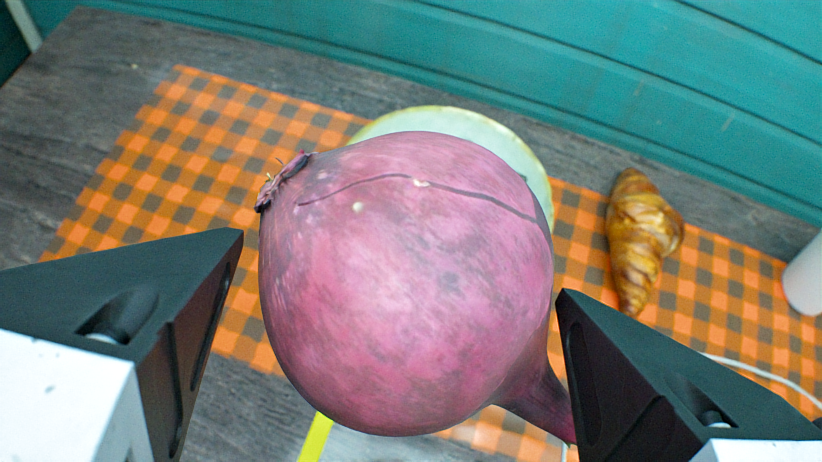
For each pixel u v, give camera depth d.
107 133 0.532
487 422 0.423
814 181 0.720
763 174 0.752
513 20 0.696
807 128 0.651
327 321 0.103
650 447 0.084
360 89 0.578
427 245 0.102
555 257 0.496
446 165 0.112
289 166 0.125
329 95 0.571
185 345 0.083
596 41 0.678
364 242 0.102
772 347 0.465
